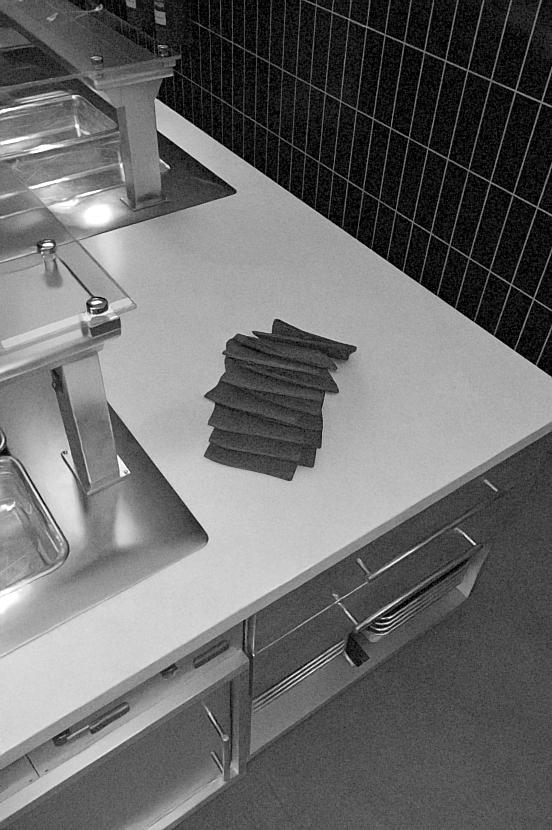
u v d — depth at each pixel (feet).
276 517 3.633
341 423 4.141
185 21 11.353
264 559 3.448
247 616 3.345
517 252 7.885
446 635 6.398
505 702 5.978
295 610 3.782
